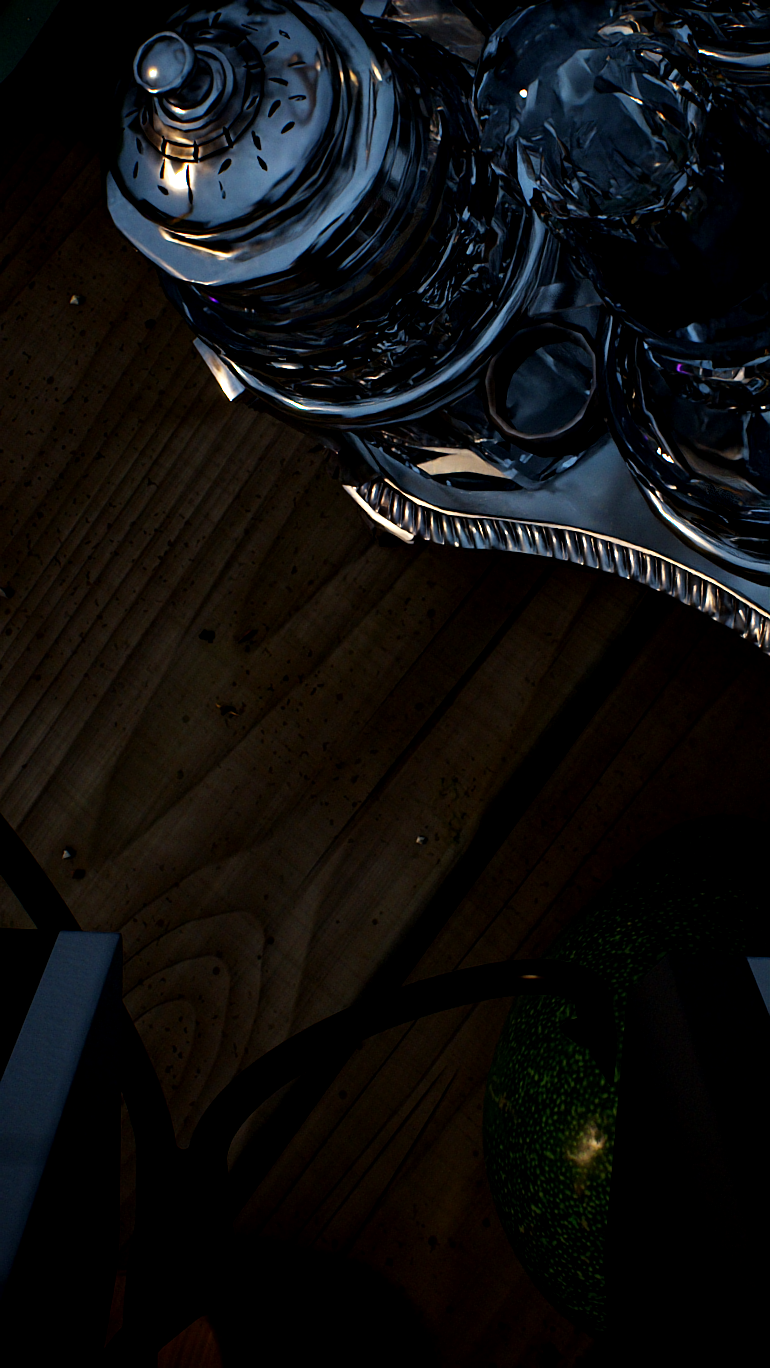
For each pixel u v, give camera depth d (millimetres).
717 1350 89
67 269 555
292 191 364
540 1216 369
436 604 502
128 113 373
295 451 522
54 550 539
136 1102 125
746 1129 103
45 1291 98
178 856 511
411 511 475
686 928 385
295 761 506
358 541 512
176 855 512
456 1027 480
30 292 557
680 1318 99
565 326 399
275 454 524
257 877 504
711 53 400
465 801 490
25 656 536
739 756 471
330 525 515
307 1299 472
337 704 505
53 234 558
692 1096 108
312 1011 492
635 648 494
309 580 514
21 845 133
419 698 499
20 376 553
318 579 513
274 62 364
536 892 480
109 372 544
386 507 478
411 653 501
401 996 137
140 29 551
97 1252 118
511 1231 379
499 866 484
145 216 372
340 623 509
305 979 495
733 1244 94
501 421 400
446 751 494
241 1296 106
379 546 510
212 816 510
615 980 377
